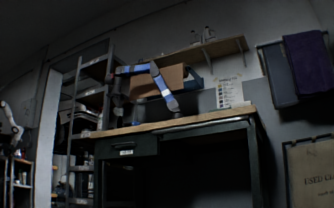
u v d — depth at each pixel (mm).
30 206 2430
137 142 1337
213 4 2165
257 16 1905
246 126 1098
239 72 1828
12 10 2580
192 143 1651
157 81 1532
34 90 3099
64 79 8036
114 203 1617
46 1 2565
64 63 3089
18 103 3370
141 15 2578
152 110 2087
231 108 1190
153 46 2328
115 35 2667
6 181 2401
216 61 1953
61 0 2597
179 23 2276
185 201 1692
